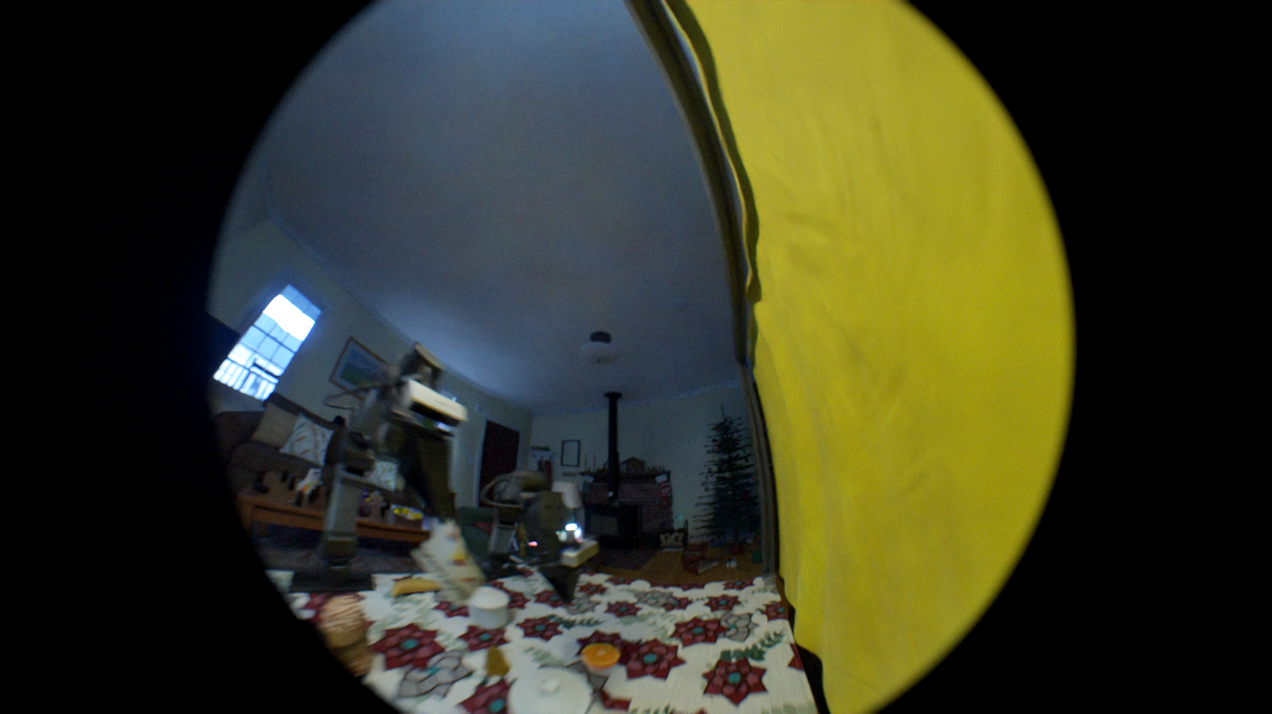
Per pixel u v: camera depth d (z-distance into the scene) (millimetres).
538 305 1937
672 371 3102
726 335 2427
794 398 348
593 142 858
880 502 81
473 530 1115
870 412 123
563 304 1951
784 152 124
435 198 869
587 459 3751
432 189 803
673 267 1662
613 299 1934
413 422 147
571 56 375
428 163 633
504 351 2560
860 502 108
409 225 940
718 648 122
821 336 215
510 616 183
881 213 58
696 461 3137
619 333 2345
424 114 347
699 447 3243
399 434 124
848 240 104
